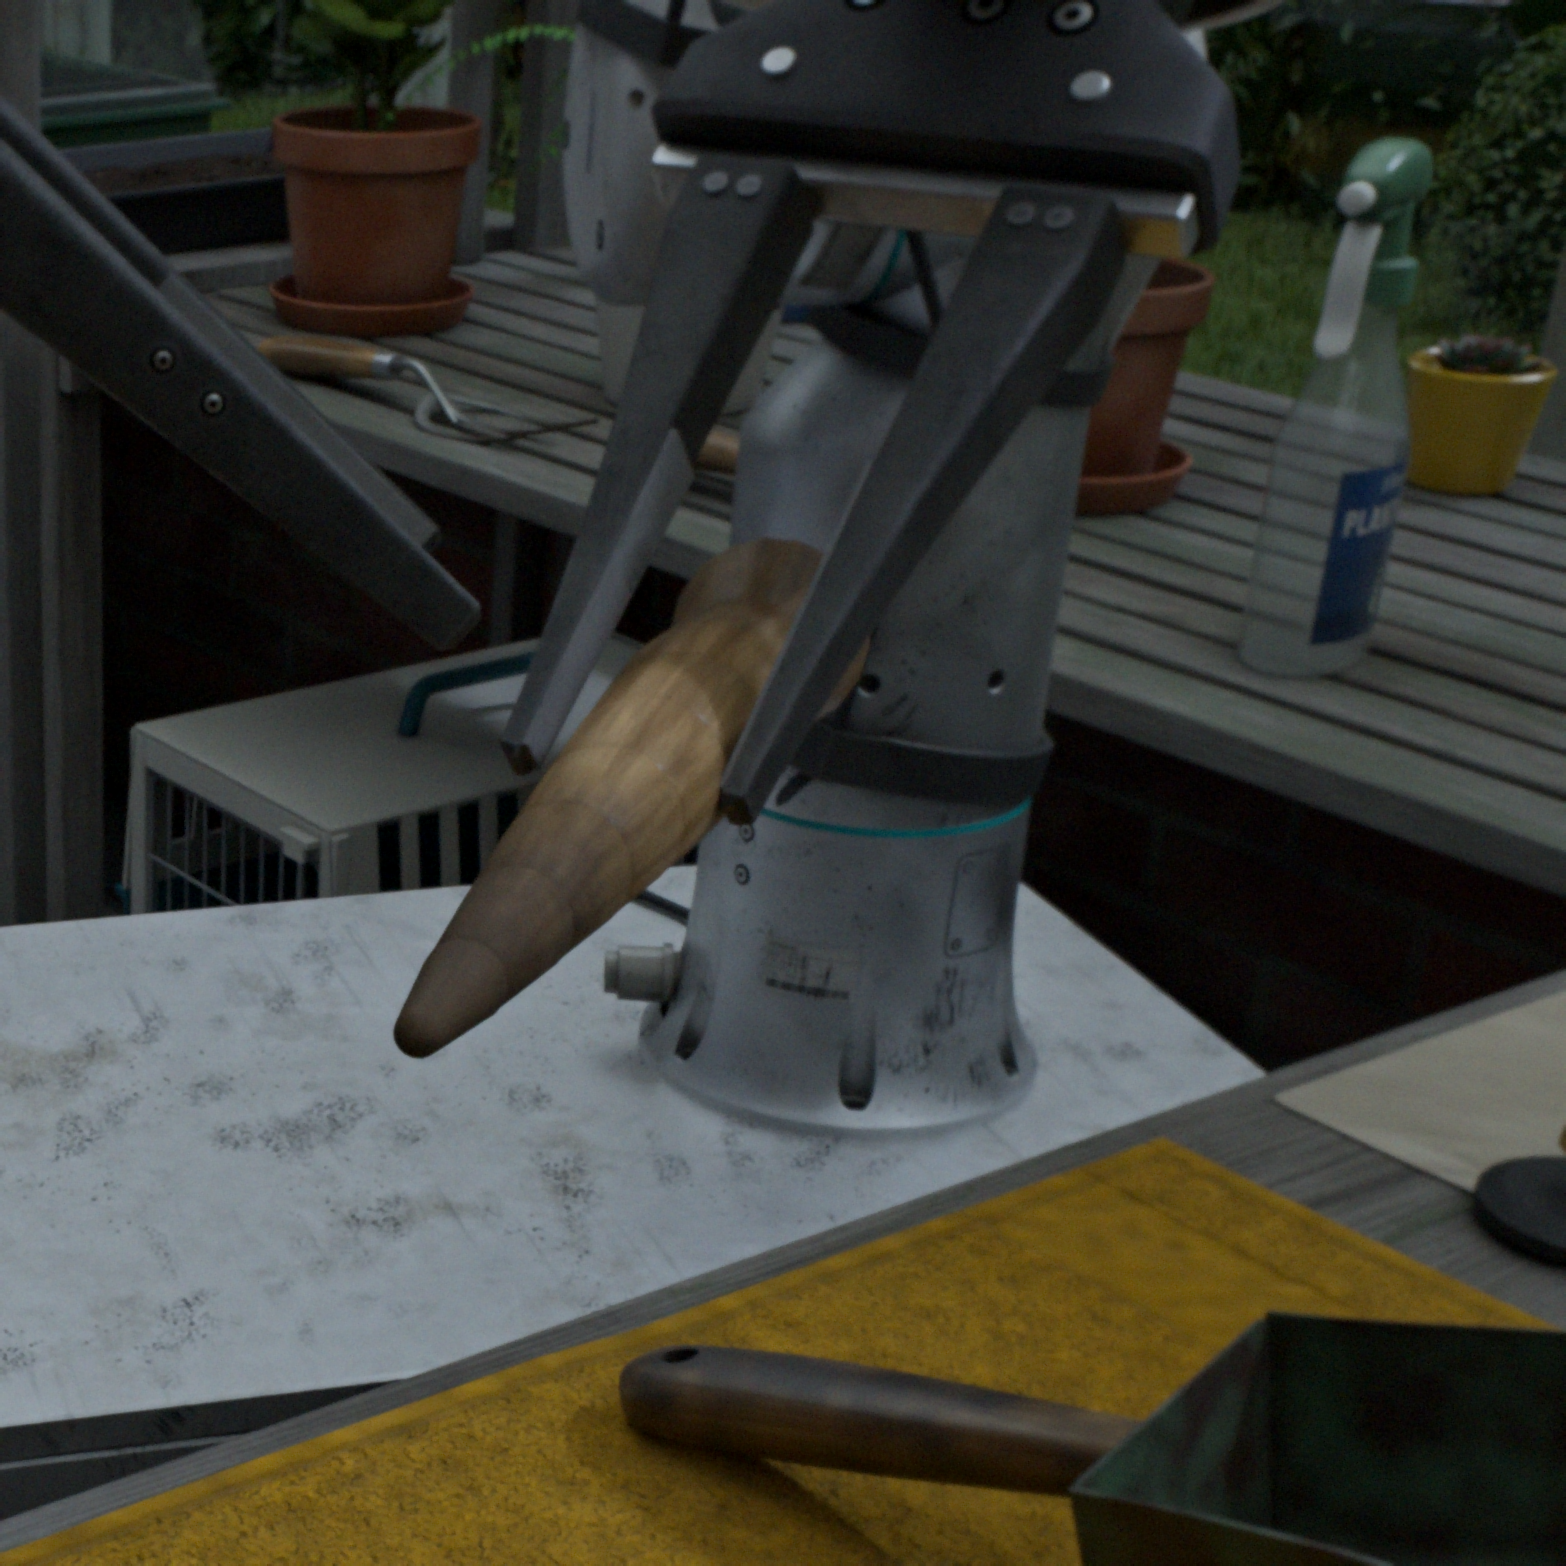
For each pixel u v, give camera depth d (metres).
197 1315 1.006
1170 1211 0.716
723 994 1.141
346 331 2.080
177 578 3.231
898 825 1.078
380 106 2.050
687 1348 0.623
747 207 0.480
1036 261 0.452
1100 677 1.398
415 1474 0.613
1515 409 1.647
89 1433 0.956
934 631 1.043
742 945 1.128
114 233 0.466
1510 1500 0.546
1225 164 0.456
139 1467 0.968
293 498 0.399
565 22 2.376
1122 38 0.459
